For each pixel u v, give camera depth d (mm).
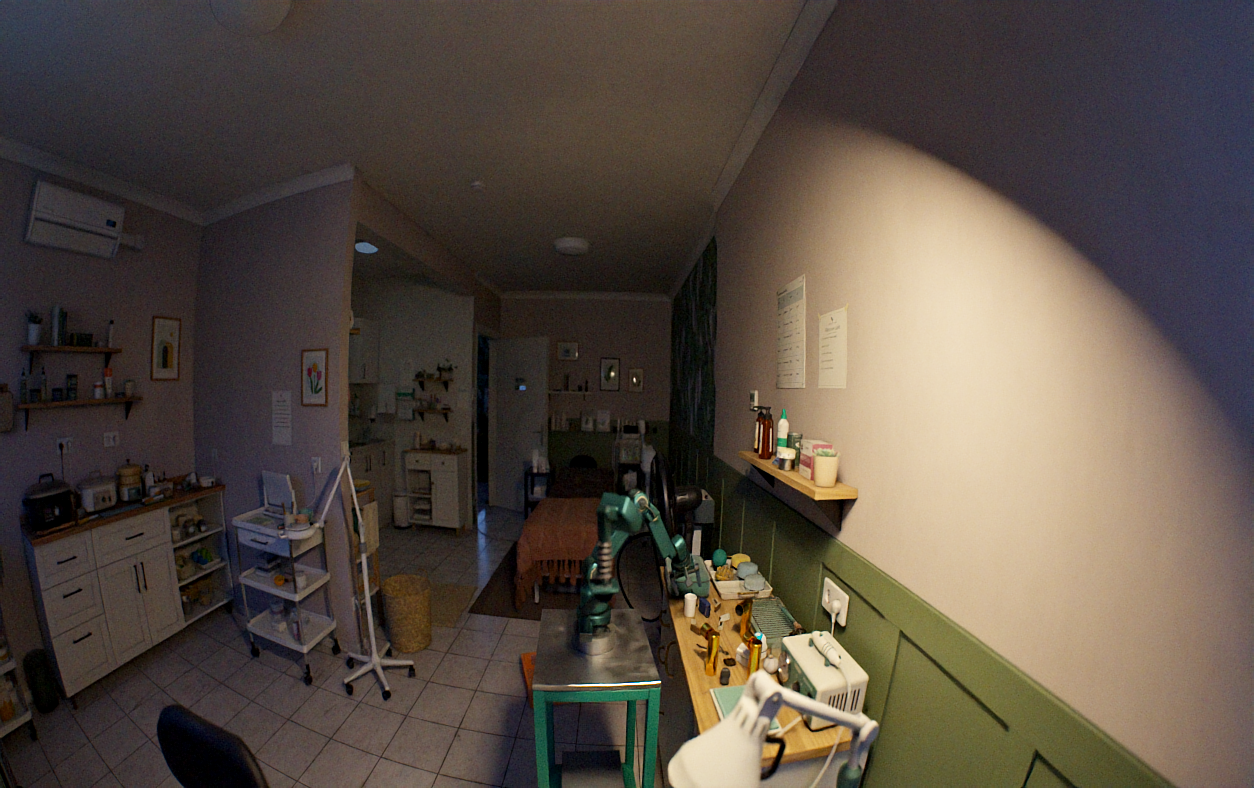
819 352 1392
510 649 2747
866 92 947
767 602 1516
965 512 661
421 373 4953
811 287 1446
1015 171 475
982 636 565
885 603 913
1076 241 360
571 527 3180
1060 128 346
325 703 1837
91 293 1170
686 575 1378
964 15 501
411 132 1988
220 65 1005
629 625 1420
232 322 2262
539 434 5847
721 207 2811
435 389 5082
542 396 5802
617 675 1140
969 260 640
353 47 1260
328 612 2357
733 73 1582
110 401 1354
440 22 1260
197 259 2206
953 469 708
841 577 1160
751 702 592
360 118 1755
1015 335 526
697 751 578
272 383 2284
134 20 499
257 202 2207
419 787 1505
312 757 1450
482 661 2568
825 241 1314
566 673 1137
